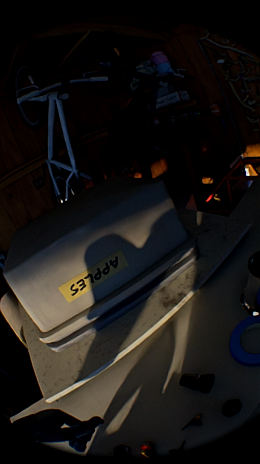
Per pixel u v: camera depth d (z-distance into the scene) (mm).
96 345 437
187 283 505
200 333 417
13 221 1688
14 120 1489
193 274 523
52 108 1016
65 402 351
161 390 327
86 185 2113
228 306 444
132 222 471
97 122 2051
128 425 269
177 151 1336
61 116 1000
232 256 583
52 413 172
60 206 691
